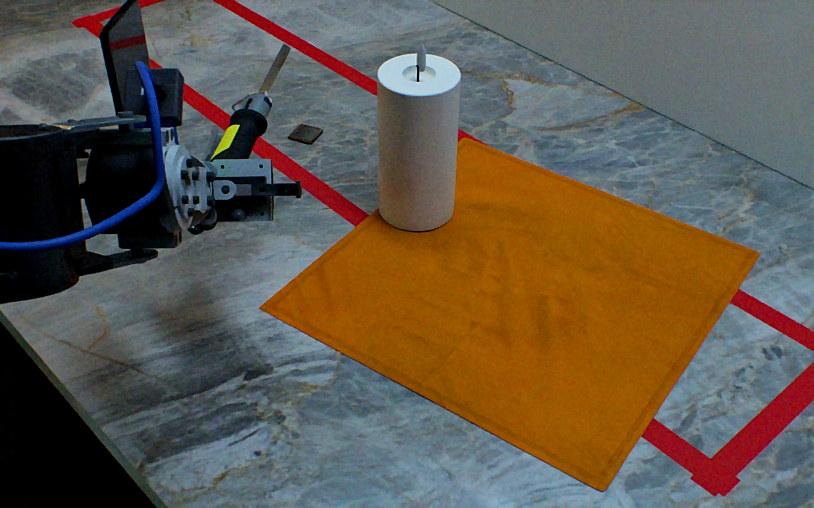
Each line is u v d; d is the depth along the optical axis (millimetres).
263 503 697
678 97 1080
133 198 572
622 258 911
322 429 750
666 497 706
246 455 730
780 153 1012
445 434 748
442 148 883
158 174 566
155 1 1310
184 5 1303
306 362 804
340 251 913
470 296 867
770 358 815
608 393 781
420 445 740
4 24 1254
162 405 766
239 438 742
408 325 838
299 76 1163
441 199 920
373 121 1089
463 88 1147
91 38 1228
